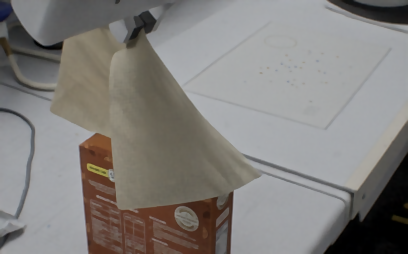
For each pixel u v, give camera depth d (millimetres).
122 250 613
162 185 496
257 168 795
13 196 735
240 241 679
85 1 379
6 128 861
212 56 1049
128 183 489
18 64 1028
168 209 560
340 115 896
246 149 818
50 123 874
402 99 940
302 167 787
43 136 846
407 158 1395
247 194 749
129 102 481
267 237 685
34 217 705
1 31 1000
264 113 896
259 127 864
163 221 569
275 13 1218
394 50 1089
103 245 624
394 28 1168
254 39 1109
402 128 874
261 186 763
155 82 483
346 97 939
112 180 579
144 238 590
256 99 929
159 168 493
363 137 848
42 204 725
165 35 1133
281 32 1140
